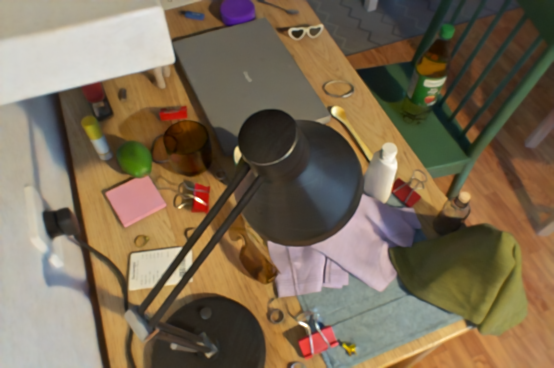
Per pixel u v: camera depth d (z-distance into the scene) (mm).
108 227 768
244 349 641
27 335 448
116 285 712
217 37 1008
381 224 746
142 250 745
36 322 481
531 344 1403
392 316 687
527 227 1627
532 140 1790
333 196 416
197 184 793
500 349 1394
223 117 878
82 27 241
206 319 663
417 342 669
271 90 920
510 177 1746
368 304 697
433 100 1208
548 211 1665
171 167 839
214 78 937
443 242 735
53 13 245
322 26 1028
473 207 1671
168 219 777
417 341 670
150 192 796
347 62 1001
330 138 432
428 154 1232
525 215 1655
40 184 659
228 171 835
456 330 679
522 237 1605
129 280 710
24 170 608
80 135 878
